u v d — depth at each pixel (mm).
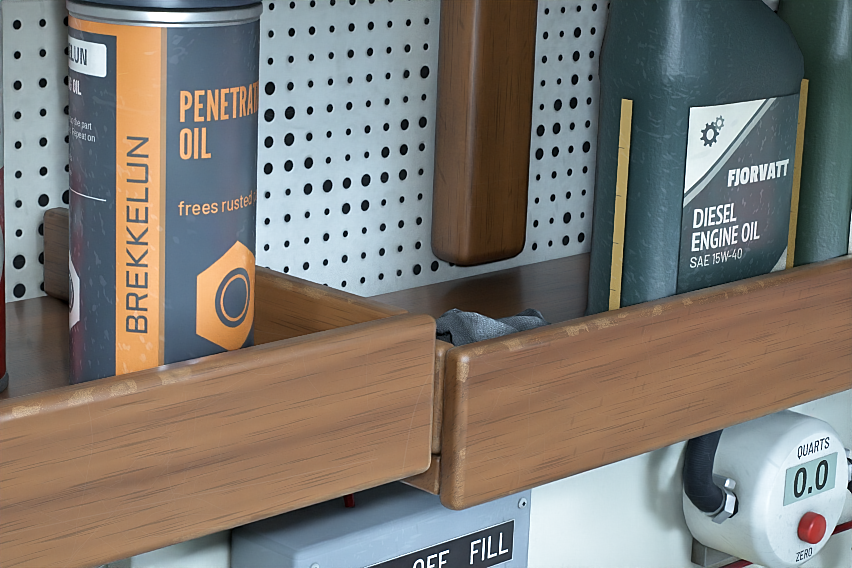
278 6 976
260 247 998
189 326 707
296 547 961
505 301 1050
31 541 640
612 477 1190
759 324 925
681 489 1240
